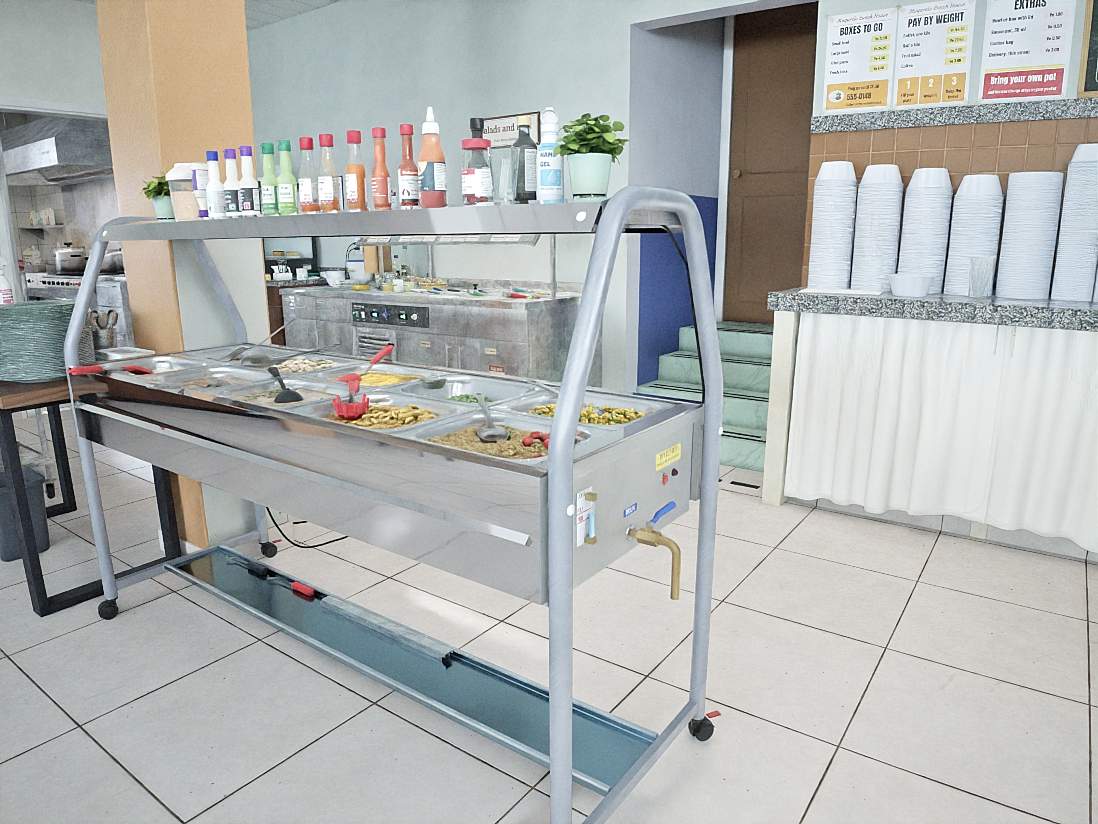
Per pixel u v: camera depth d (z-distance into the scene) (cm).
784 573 258.4
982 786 154.1
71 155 603.8
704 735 170.1
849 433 299.0
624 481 132.7
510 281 456.1
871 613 229.6
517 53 422.6
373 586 249.8
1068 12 270.7
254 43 562.6
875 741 169.9
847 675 196.7
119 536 290.5
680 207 124.9
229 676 196.7
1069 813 145.1
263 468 152.2
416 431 133.5
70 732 171.7
